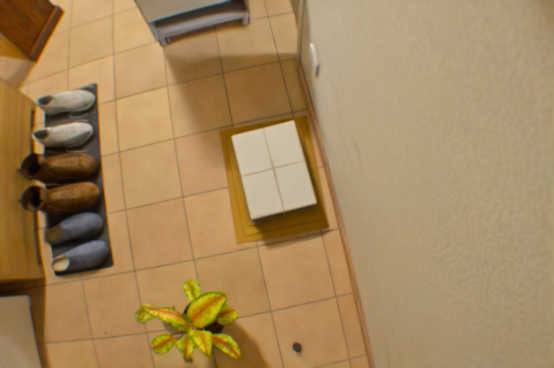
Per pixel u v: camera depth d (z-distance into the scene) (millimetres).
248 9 1438
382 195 788
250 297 1340
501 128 327
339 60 887
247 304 1335
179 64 1549
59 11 1601
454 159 441
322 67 1100
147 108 1507
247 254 1374
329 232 1386
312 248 1375
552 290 280
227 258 1372
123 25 1606
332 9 827
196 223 1402
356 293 1276
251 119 1486
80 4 1650
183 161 1455
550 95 246
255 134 1323
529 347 320
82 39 1599
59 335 1309
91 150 1467
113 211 1417
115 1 1642
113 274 1365
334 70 962
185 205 1417
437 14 389
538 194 287
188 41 1573
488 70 324
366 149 837
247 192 1280
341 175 1186
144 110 1506
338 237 1381
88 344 1303
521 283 331
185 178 1440
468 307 463
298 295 1339
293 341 1303
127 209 1419
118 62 1561
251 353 1295
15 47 1437
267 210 1265
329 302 1331
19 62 1589
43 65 1577
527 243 314
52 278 1360
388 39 556
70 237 1345
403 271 737
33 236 1337
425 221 576
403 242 706
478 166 386
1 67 1589
